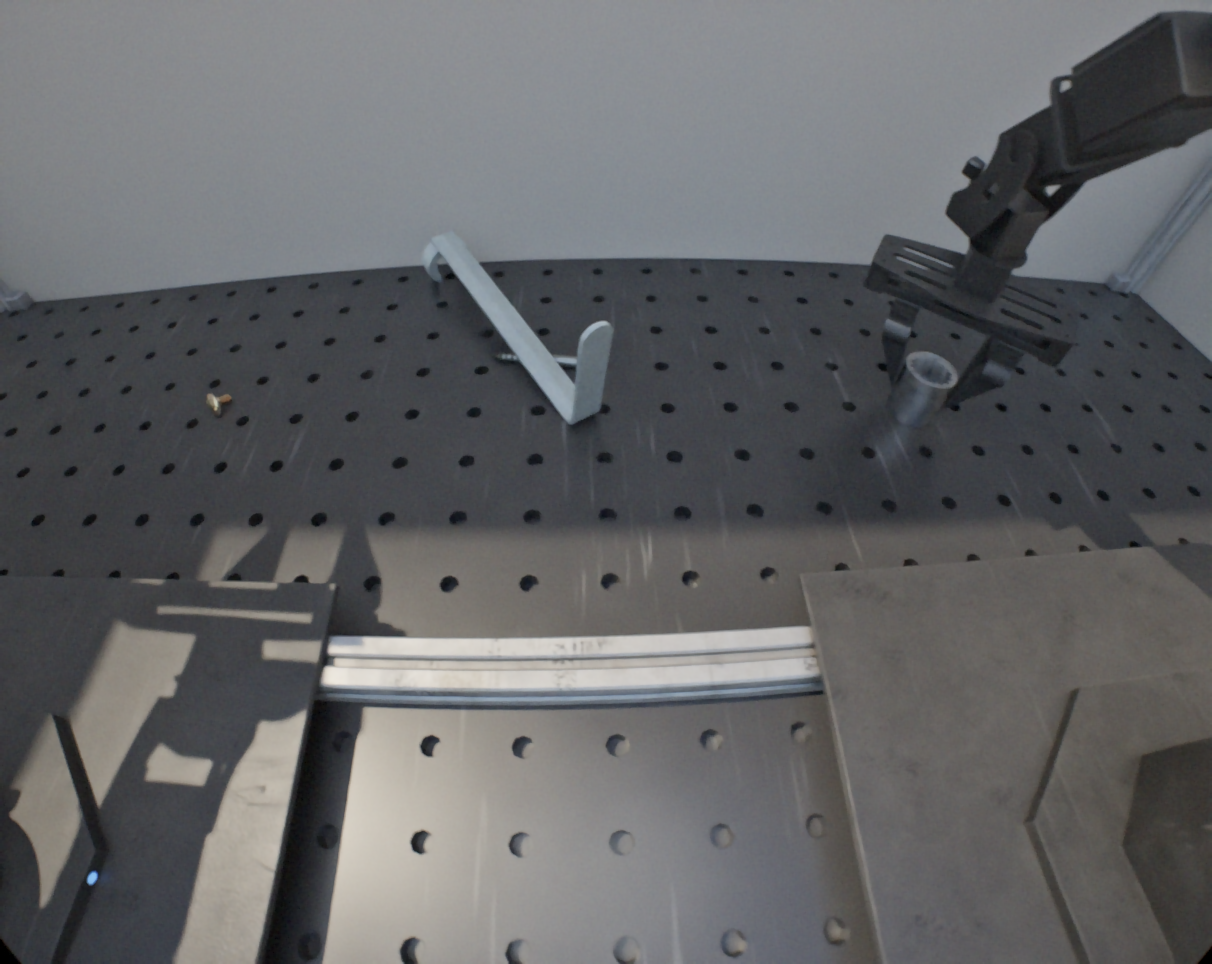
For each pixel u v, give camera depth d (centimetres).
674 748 29.5
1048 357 34.5
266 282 58.4
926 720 26.7
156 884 21.3
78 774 23.7
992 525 38.7
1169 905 19.3
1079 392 48.4
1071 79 21.3
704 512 39.5
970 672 28.2
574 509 39.5
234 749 25.3
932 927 20.8
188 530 37.8
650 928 23.9
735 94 46.8
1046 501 40.1
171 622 29.5
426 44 42.4
